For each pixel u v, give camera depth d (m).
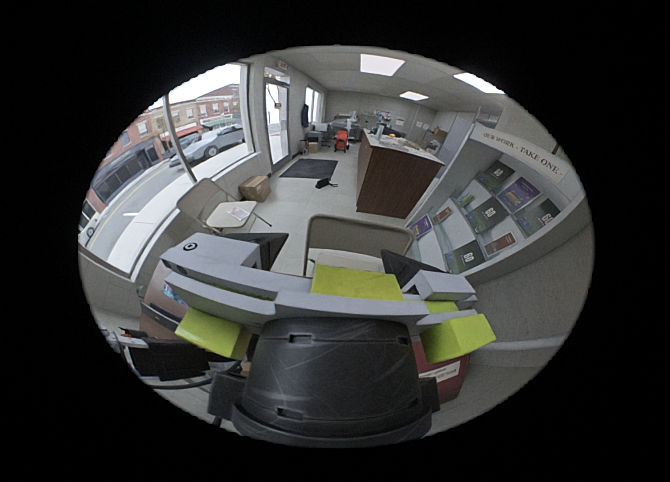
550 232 0.166
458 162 0.659
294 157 2.797
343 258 0.833
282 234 0.119
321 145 3.440
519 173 0.364
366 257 1.354
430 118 2.820
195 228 1.004
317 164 2.543
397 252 0.633
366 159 1.250
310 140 2.898
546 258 0.270
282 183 2.018
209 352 0.130
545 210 0.247
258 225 1.479
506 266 0.441
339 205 1.766
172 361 0.056
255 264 0.072
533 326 0.206
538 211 0.293
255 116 0.980
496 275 0.565
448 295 0.067
